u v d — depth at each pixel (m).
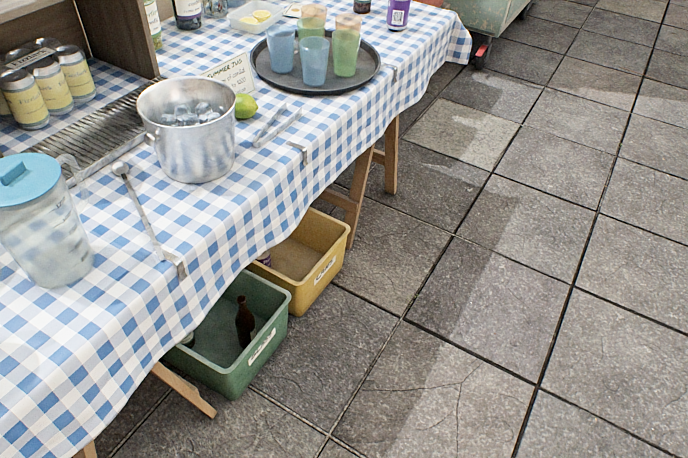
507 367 1.586
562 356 1.624
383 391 1.508
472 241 1.968
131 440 1.371
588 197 2.190
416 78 1.515
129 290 0.800
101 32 1.239
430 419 1.454
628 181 2.283
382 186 2.173
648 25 3.544
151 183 0.985
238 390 1.438
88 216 0.913
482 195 2.164
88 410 0.774
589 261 1.924
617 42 3.320
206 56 1.357
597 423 1.471
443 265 1.872
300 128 1.142
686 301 1.809
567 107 2.710
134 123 1.118
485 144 2.429
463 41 1.709
